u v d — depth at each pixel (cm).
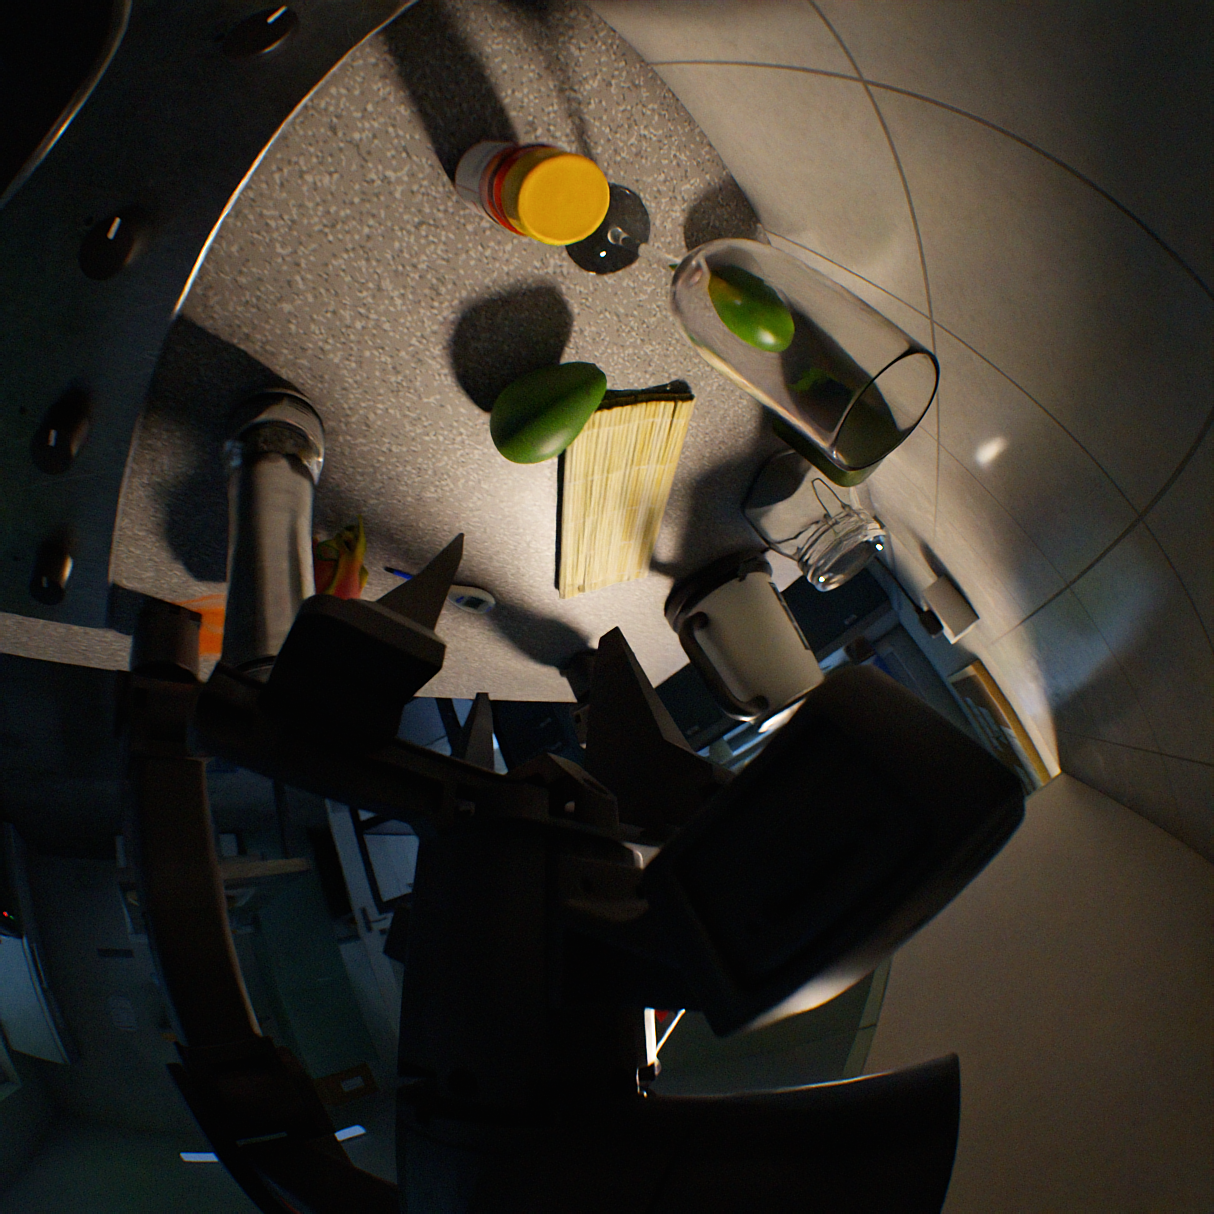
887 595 153.2
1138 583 13.6
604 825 9.7
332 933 312.7
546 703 250.9
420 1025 6.9
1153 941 7.7
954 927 34.2
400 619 9.5
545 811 8.8
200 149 10.2
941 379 22.4
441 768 10.6
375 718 9.2
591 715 18.5
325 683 8.8
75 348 14.0
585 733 62.0
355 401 26.6
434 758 10.7
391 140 15.0
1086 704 28.4
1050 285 8.7
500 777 11.6
